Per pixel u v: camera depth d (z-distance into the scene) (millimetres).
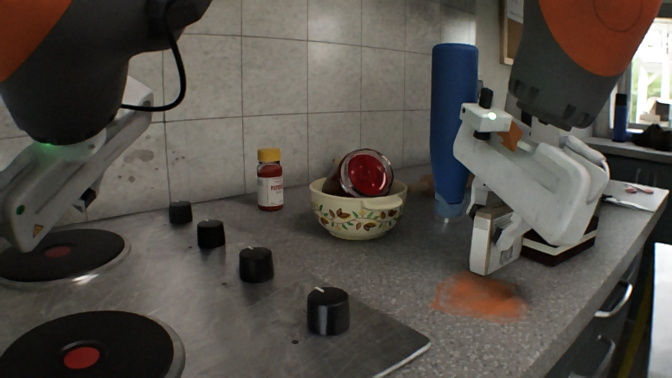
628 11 282
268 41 759
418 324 342
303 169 867
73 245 463
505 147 415
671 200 1558
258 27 739
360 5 888
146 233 540
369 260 481
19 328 279
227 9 692
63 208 326
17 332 273
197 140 704
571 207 324
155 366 252
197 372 262
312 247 521
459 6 1125
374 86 958
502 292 393
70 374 227
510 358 286
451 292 399
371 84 951
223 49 703
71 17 172
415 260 480
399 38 985
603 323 672
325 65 856
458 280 424
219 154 736
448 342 313
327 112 882
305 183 876
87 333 279
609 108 2069
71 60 194
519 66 363
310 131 861
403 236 563
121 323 300
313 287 399
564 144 1813
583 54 312
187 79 671
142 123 402
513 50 1367
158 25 214
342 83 894
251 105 761
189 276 414
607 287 425
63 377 222
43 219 300
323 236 562
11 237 274
